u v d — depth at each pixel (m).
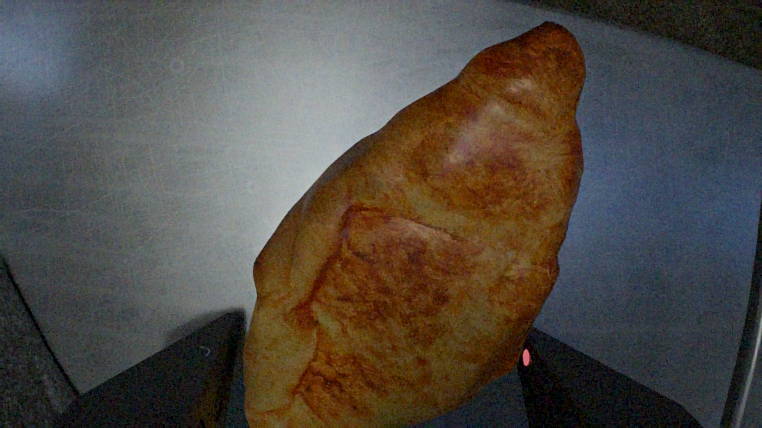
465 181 0.093
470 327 0.100
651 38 0.145
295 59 0.135
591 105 0.144
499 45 0.094
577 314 0.147
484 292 0.098
